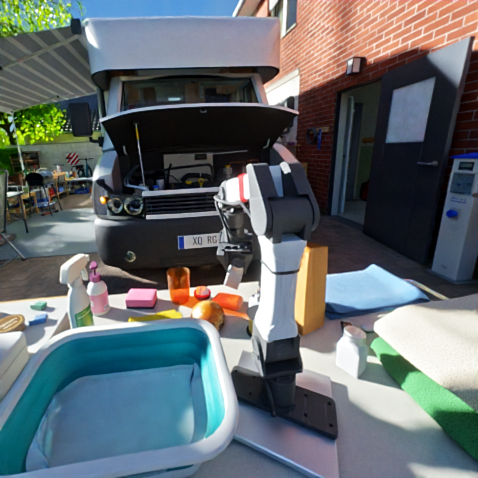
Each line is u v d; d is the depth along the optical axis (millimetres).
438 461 415
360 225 3933
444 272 2375
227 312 791
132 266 2123
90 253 3337
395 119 2917
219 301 811
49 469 322
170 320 584
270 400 449
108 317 793
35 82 4104
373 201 3315
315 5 4412
